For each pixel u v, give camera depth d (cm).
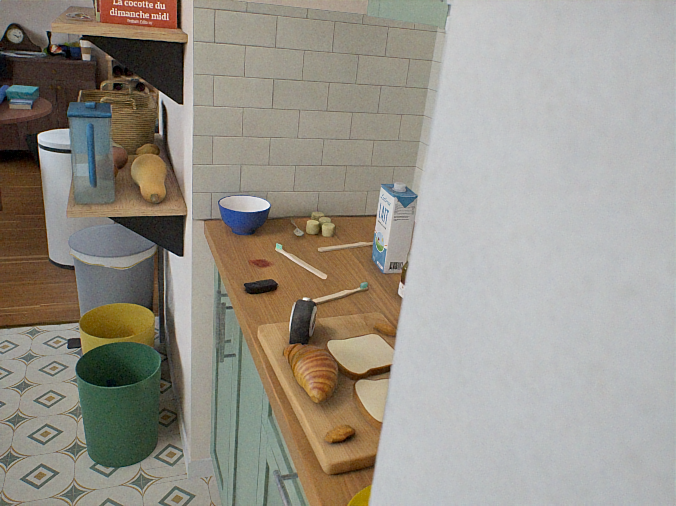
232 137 151.4
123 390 179.7
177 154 184.2
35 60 445.4
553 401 24.9
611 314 21.8
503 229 27.6
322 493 74.2
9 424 205.5
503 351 28.0
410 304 36.8
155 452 200.4
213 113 147.3
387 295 127.3
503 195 27.5
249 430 131.2
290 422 85.9
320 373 86.8
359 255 146.1
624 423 21.4
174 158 193.8
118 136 203.6
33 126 464.6
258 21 142.2
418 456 36.7
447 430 33.2
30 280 301.9
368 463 78.7
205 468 191.3
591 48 22.1
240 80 146.3
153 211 161.7
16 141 464.0
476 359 30.2
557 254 24.3
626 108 20.7
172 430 211.2
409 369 37.3
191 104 147.1
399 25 154.7
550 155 24.4
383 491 42.0
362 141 164.4
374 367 95.1
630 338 21.0
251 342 106.5
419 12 100.3
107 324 225.4
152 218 172.1
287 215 165.5
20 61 443.4
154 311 286.3
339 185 167.4
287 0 143.1
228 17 139.6
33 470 187.7
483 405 29.8
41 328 262.5
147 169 168.7
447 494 33.6
